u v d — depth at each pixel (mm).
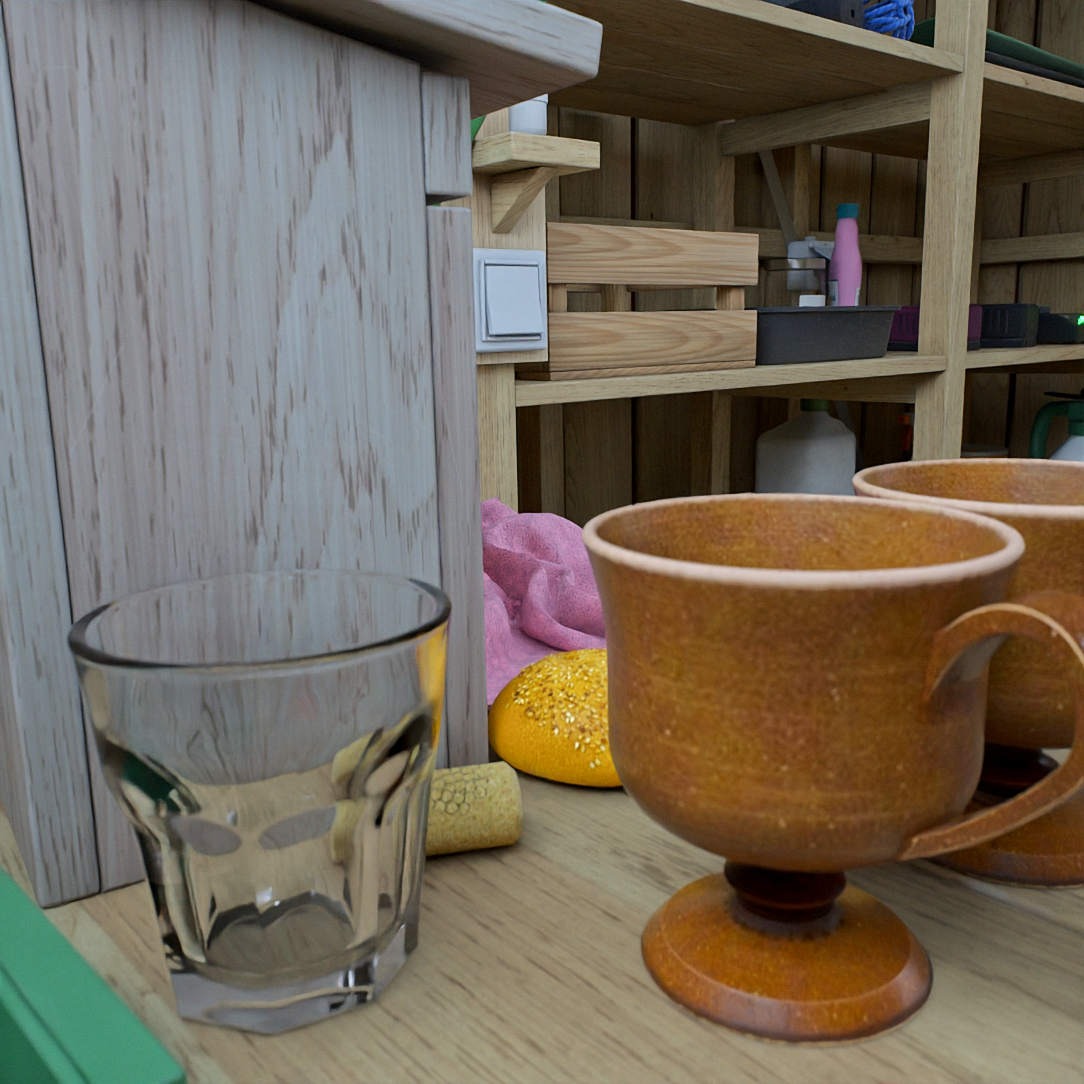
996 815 200
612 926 276
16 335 264
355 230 306
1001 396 2297
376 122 305
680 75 1299
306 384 305
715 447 1714
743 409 1930
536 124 824
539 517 561
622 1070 223
